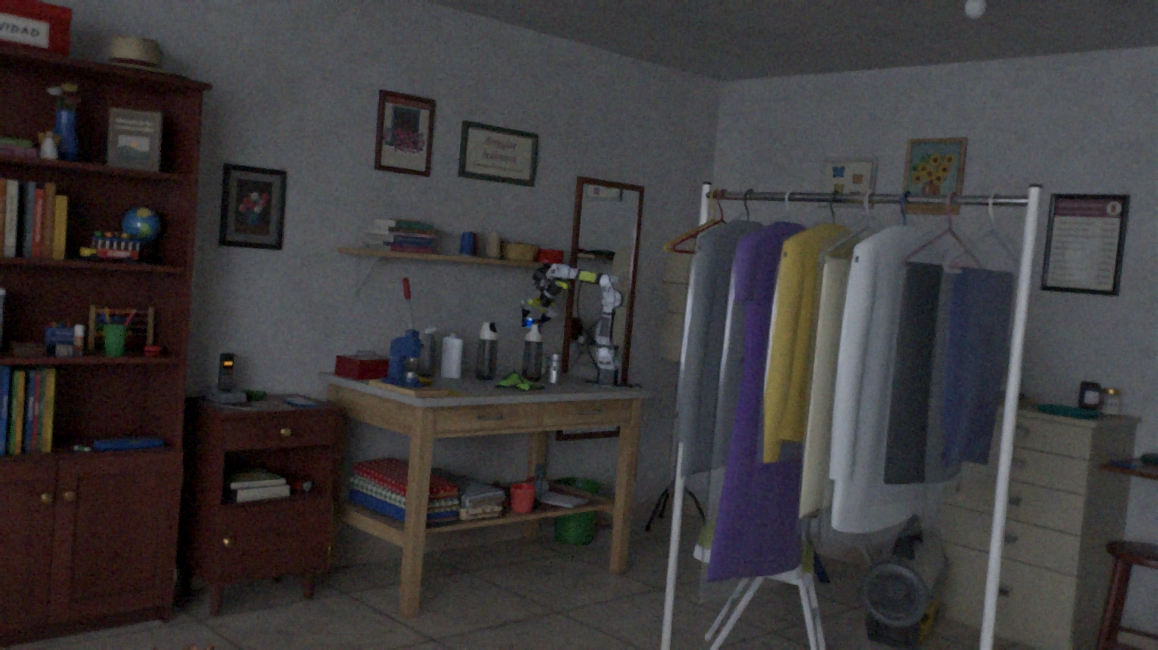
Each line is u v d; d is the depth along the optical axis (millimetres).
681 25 4519
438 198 4611
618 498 4638
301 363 4246
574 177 5135
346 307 4358
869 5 3949
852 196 2801
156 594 3619
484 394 4050
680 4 4159
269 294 4124
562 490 4827
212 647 3255
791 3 4008
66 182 3575
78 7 3567
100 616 3566
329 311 4307
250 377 4106
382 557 4591
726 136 5761
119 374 3754
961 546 4330
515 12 4538
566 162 5090
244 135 3993
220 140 3933
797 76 5443
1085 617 4104
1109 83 4369
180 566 3896
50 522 3367
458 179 4673
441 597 4163
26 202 3340
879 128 5104
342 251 4277
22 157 3237
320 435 3933
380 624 3820
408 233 4299
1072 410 4196
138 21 3699
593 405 4433
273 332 4151
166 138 3732
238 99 3964
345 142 4280
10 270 3489
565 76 5032
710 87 5735
